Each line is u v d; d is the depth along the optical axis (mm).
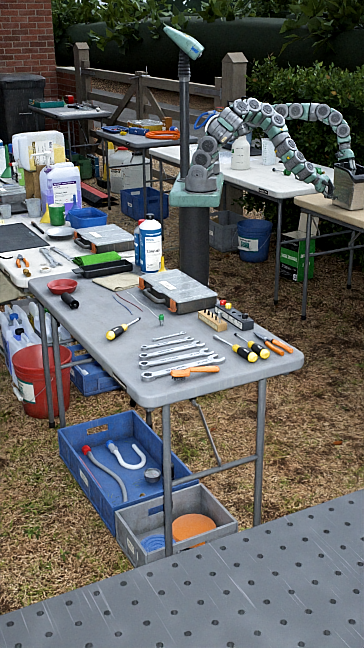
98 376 3436
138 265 2869
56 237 3288
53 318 2763
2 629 1200
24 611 1236
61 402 2908
